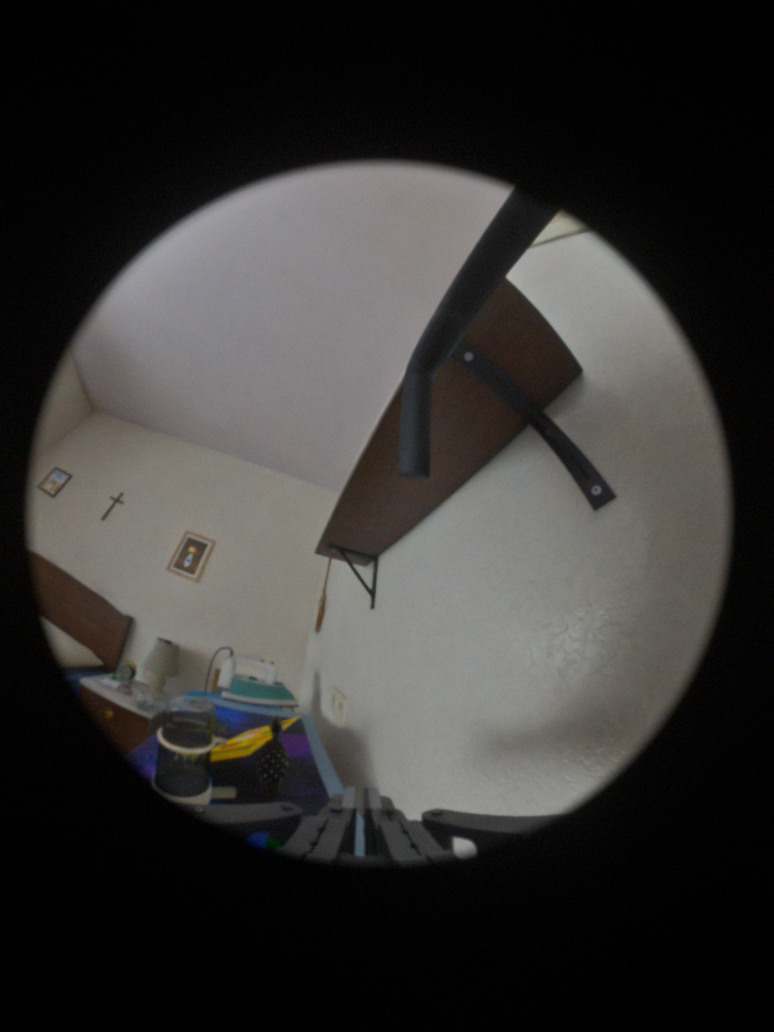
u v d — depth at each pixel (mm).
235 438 1490
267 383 1122
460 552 257
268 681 505
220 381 1065
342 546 483
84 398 765
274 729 179
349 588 674
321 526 1733
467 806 78
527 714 99
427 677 220
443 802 96
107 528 790
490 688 141
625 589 78
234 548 1286
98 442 919
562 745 63
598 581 99
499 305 107
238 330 809
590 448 125
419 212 360
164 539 1031
